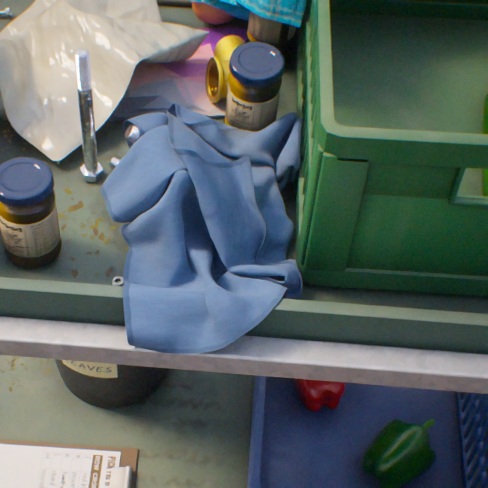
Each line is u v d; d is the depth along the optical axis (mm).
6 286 754
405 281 775
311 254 758
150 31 919
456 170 681
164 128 776
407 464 1237
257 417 1150
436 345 761
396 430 1258
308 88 812
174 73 965
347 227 731
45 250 789
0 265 808
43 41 943
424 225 727
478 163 670
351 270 771
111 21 910
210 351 759
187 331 750
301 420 1336
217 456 1310
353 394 1364
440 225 726
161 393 1374
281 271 758
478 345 757
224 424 1343
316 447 1309
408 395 1364
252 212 803
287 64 983
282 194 865
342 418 1339
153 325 747
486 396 1197
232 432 1335
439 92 942
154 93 945
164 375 1369
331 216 722
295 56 991
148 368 1289
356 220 726
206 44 995
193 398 1369
